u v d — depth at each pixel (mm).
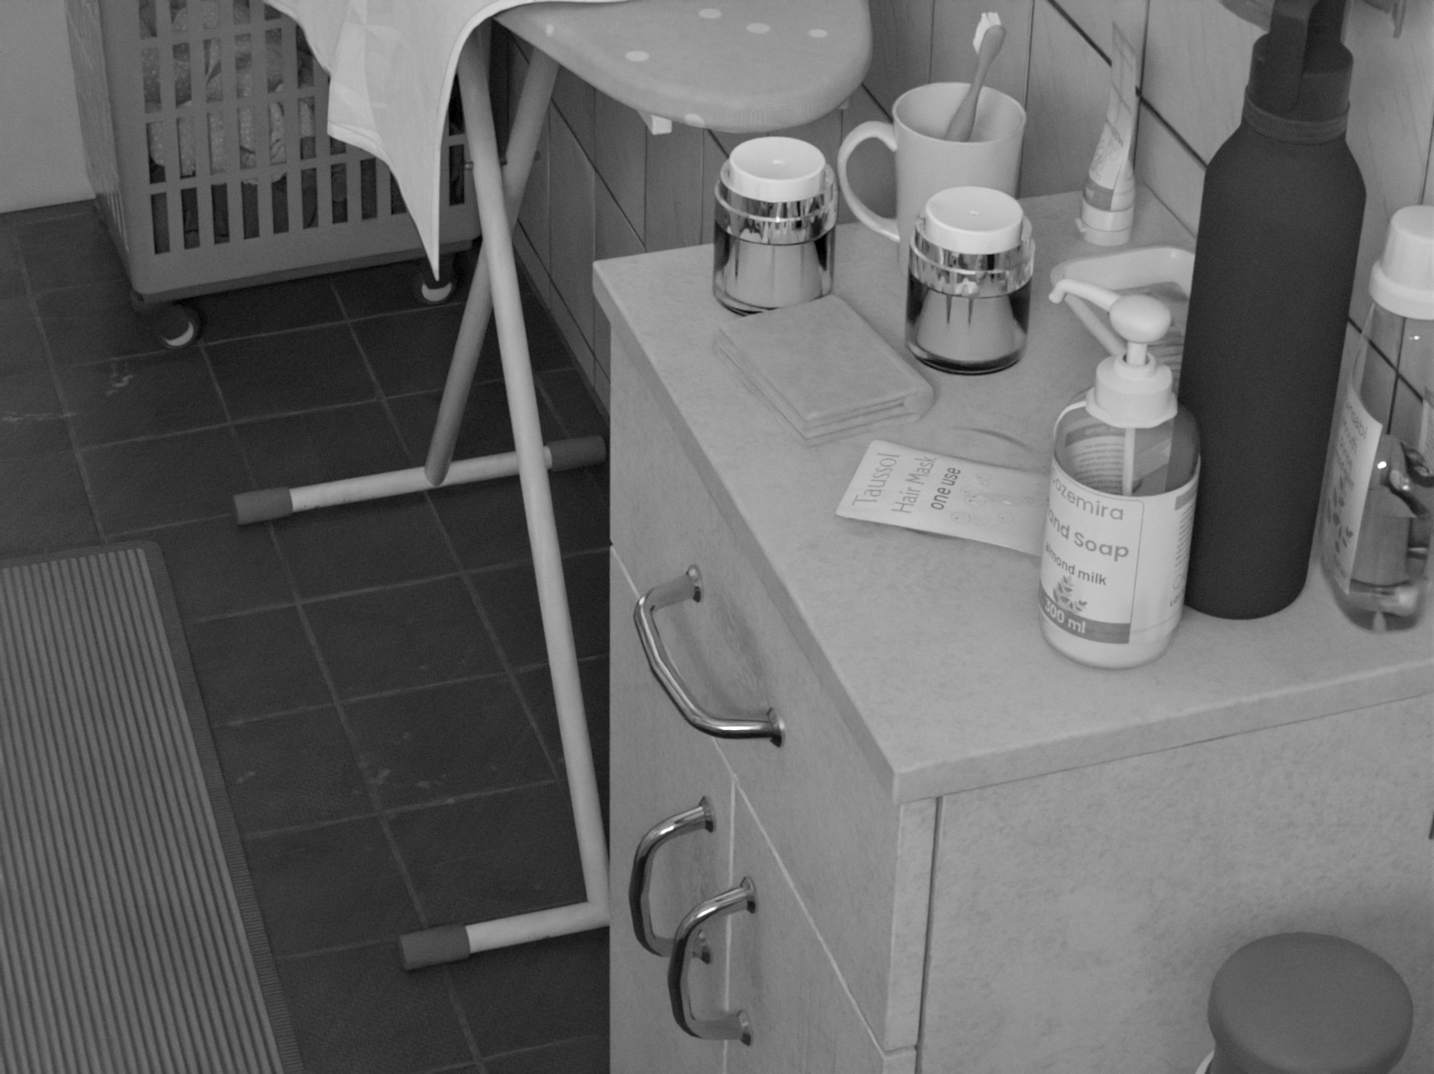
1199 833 1550
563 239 3255
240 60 3216
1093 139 1969
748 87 1874
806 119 1884
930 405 1684
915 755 1461
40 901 2594
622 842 2007
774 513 1613
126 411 3195
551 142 3237
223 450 3141
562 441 3112
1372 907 1622
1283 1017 1322
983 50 1671
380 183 3219
